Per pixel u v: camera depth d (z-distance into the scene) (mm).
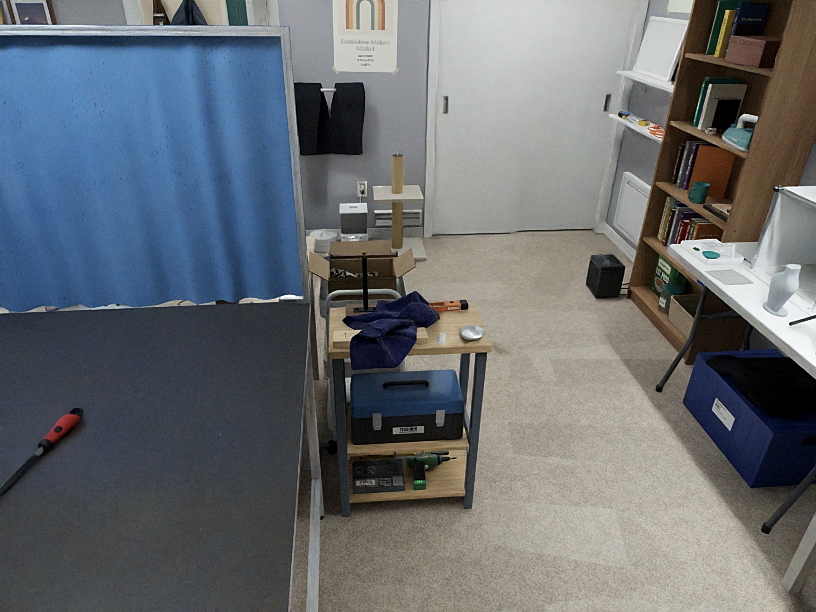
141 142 1505
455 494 2175
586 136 4335
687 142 3122
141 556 974
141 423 1264
